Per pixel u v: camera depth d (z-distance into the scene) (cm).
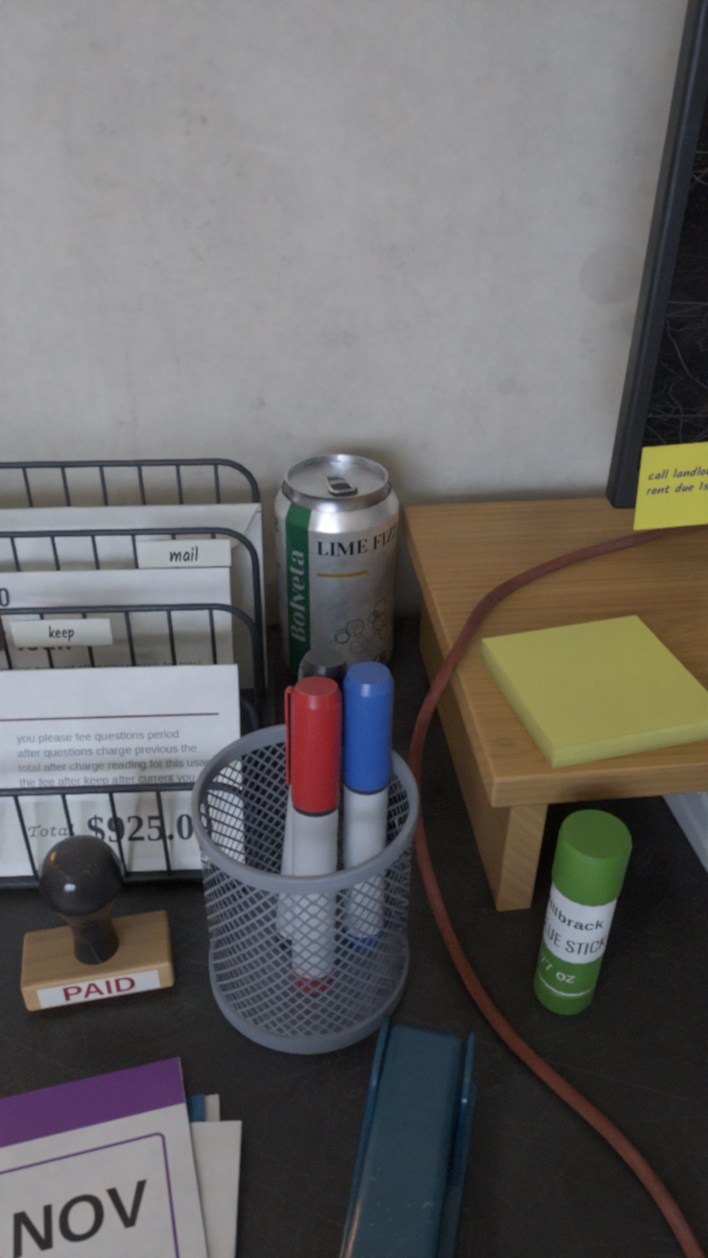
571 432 58.7
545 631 43.2
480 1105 35.5
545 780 37.0
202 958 40.7
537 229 51.8
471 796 46.8
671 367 39.6
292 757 34.6
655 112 49.2
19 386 53.2
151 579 48.7
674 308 38.2
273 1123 34.8
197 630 49.4
